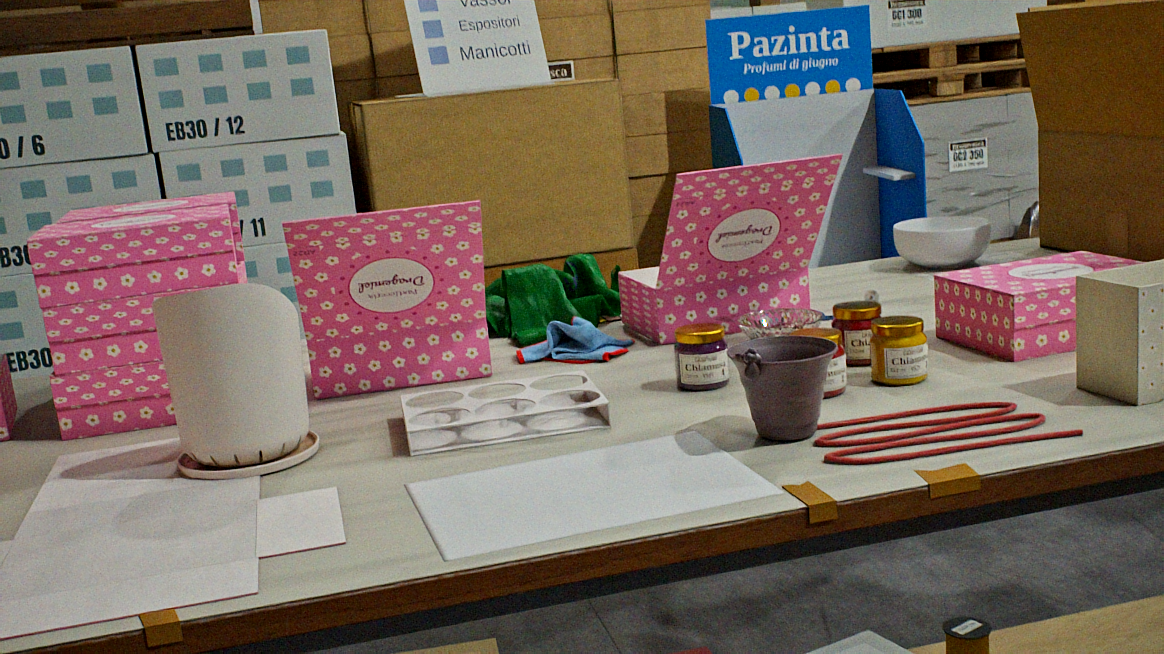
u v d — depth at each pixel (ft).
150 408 4.882
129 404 4.863
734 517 3.435
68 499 4.099
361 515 3.721
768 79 10.844
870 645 6.804
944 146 20.385
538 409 4.325
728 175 5.024
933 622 8.884
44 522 3.897
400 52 10.642
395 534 3.544
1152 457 3.713
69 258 4.689
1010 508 3.822
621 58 11.096
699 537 3.402
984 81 21.937
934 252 6.419
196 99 8.898
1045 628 7.423
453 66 9.536
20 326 8.903
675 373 4.984
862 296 6.073
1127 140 6.083
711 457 3.942
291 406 4.237
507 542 3.406
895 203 10.740
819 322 5.185
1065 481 3.655
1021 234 20.538
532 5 9.859
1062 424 3.946
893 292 6.097
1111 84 6.050
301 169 9.176
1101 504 10.691
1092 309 4.177
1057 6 6.732
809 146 10.990
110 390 4.830
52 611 3.213
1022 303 4.647
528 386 4.638
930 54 20.057
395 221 4.654
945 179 20.493
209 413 4.119
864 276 6.549
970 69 20.263
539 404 4.385
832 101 10.927
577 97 9.495
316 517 3.716
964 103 20.324
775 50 10.800
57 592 3.334
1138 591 9.060
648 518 3.484
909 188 10.359
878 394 4.447
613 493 3.705
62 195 8.812
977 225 6.697
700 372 4.663
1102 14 5.933
